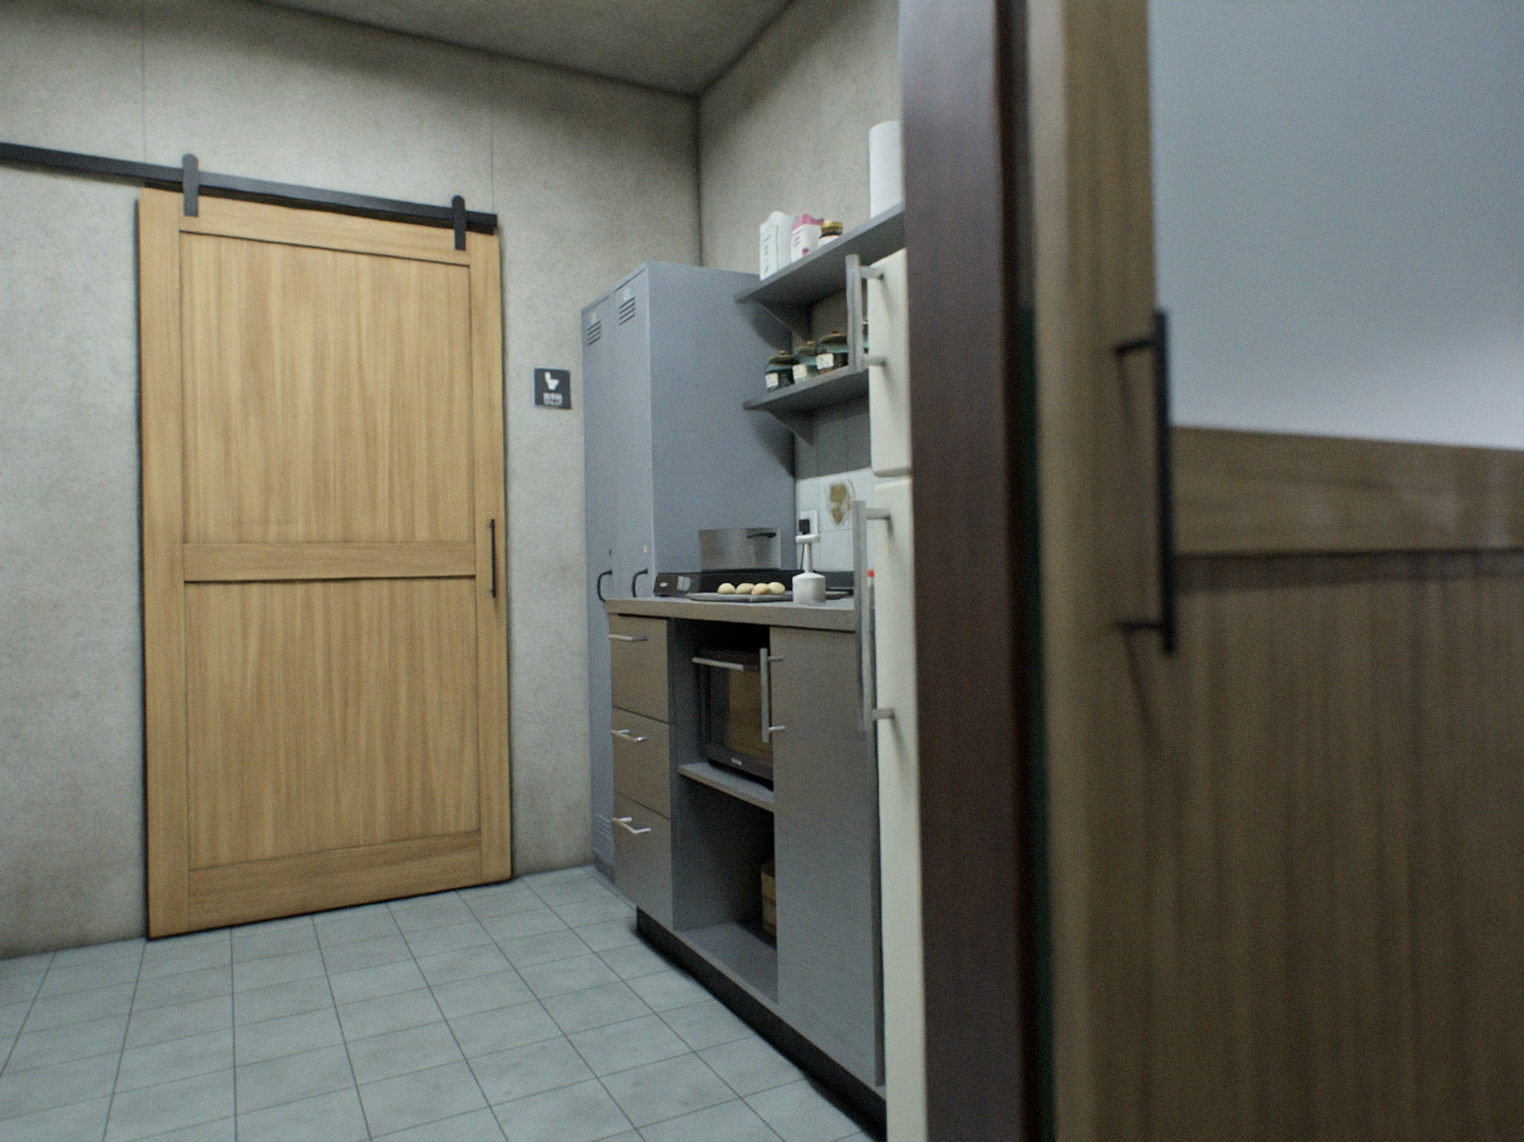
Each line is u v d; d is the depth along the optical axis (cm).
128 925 267.8
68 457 263.8
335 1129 173.2
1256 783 81.1
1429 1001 91.7
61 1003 227.9
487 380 310.2
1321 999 84.4
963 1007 83.6
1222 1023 78.6
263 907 278.1
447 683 303.5
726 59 325.7
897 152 226.6
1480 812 96.4
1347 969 86.1
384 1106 180.3
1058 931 73.2
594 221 333.3
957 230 83.0
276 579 282.3
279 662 282.2
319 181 293.9
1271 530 81.1
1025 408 79.7
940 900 86.1
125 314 270.5
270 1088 187.6
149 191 269.1
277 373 283.6
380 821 293.8
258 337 281.5
